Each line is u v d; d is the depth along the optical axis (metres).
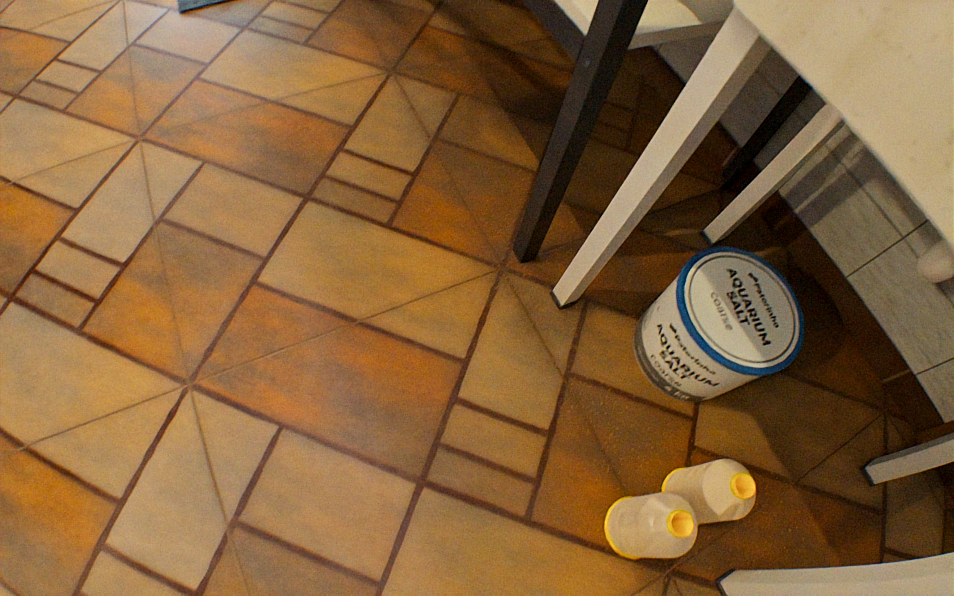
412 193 0.867
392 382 0.711
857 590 0.401
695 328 0.613
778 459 0.719
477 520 0.640
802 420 0.753
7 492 0.574
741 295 0.644
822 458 0.727
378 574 0.598
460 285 0.795
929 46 0.218
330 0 1.095
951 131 0.225
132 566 0.563
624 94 1.051
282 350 0.714
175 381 0.675
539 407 0.718
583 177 0.928
